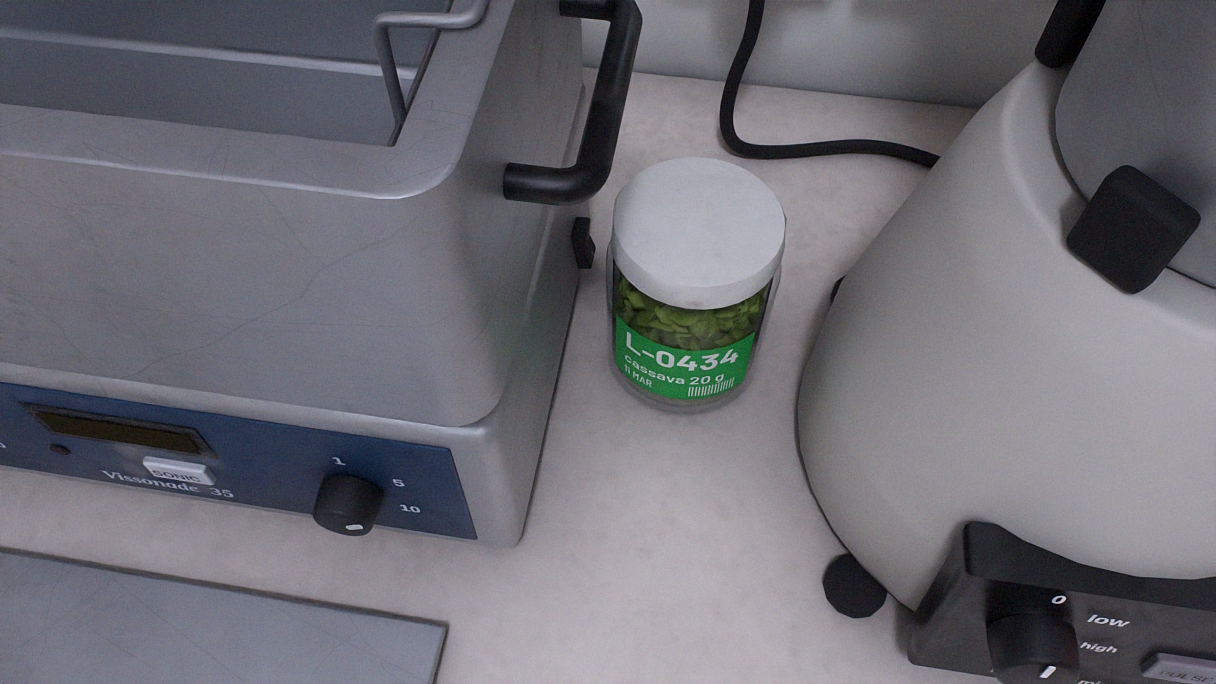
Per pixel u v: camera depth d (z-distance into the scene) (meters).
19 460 0.354
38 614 0.339
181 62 0.348
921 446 0.289
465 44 0.216
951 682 0.334
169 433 0.304
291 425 0.288
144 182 0.197
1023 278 0.240
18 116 0.203
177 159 0.195
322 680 0.326
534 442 0.355
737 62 0.441
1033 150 0.248
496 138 0.226
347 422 0.282
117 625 0.337
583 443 0.390
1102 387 0.234
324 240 0.204
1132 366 0.227
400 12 0.217
